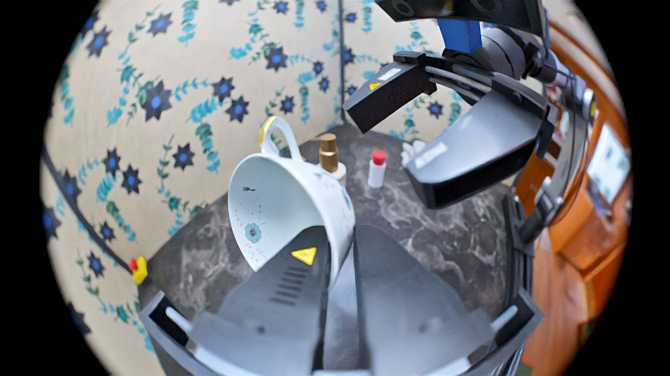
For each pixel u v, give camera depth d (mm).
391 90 105
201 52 218
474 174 58
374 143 690
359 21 488
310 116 683
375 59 583
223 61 290
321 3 394
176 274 221
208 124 347
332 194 81
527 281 119
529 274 128
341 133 774
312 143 701
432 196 58
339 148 659
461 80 70
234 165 476
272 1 263
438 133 604
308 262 63
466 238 313
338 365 140
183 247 291
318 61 572
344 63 673
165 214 283
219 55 269
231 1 169
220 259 291
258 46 349
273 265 60
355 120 114
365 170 542
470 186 57
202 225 361
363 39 545
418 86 107
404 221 379
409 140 715
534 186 628
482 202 398
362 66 639
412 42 439
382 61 571
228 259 295
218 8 158
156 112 187
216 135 383
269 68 426
